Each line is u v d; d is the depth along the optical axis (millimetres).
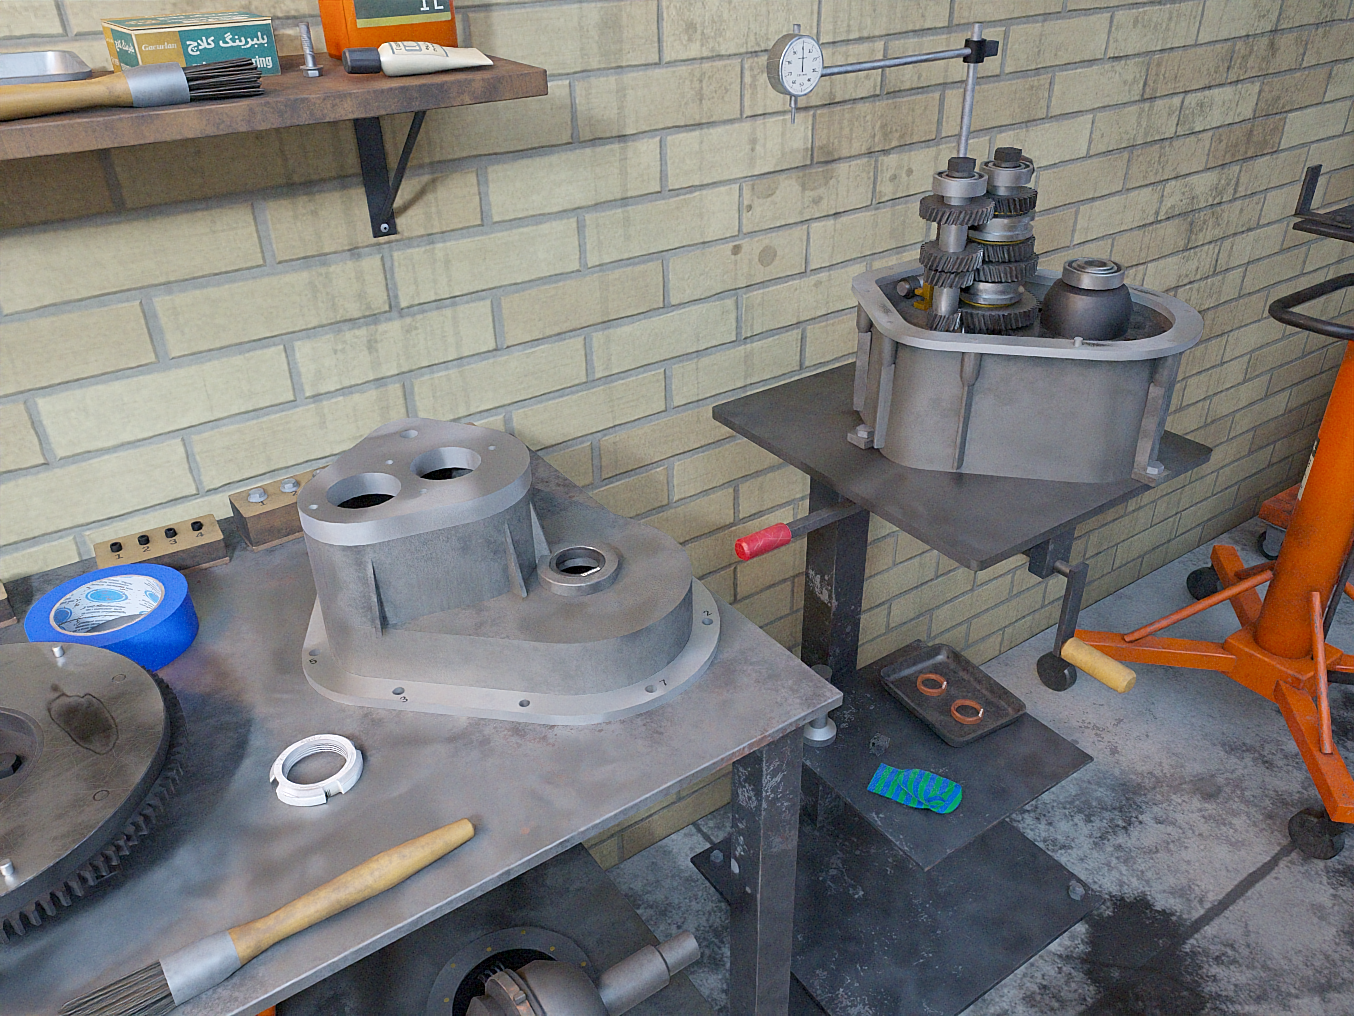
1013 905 1578
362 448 836
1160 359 1044
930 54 1175
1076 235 1677
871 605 1771
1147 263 1825
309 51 808
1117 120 1617
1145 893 1606
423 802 709
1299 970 1494
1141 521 2207
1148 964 1503
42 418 929
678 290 1270
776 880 889
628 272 1218
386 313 1070
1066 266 1090
